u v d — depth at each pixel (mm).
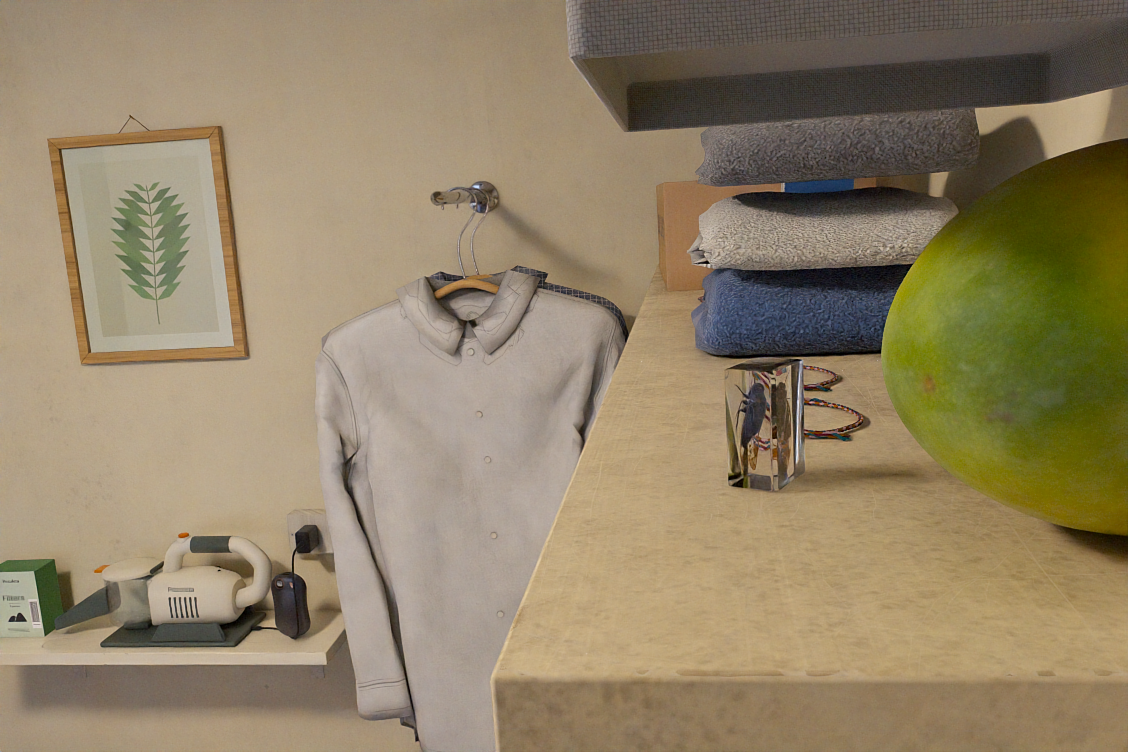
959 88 510
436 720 1548
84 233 1678
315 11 1570
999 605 252
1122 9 226
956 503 332
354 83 1584
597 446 438
